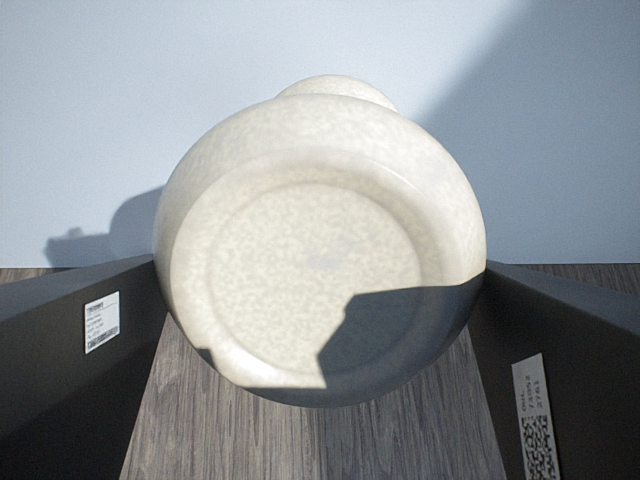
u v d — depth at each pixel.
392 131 0.094
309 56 0.286
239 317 0.107
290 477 0.461
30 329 0.065
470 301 0.105
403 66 0.295
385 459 0.472
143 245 0.497
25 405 0.064
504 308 0.099
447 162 0.098
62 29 0.264
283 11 0.258
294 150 0.089
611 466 0.062
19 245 0.488
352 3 0.255
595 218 0.476
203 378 0.496
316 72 0.297
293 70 0.295
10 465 0.061
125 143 0.351
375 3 0.256
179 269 0.100
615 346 0.062
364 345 0.107
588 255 0.555
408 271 0.100
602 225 0.490
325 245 0.099
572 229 0.496
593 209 0.460
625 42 0.284
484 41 0.280
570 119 0.344
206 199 0.094
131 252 0.510
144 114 0.325
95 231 0.467
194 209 0.095
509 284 0.096
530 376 0.086
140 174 0.386
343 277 0.101
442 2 0.257
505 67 0.298
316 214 0.096
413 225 0.095
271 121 0.094
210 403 0.486
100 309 0.086
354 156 0.089
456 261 0.095
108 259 0.524
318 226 0.097
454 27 0.271
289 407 0.488
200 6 0.254
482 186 0.418
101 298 0.087
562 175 0.407
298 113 0.094
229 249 0.101
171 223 0.099
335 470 0.466
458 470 0.472
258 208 0.097
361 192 0.094
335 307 0.104
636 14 0.267
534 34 0.277
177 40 0.273
